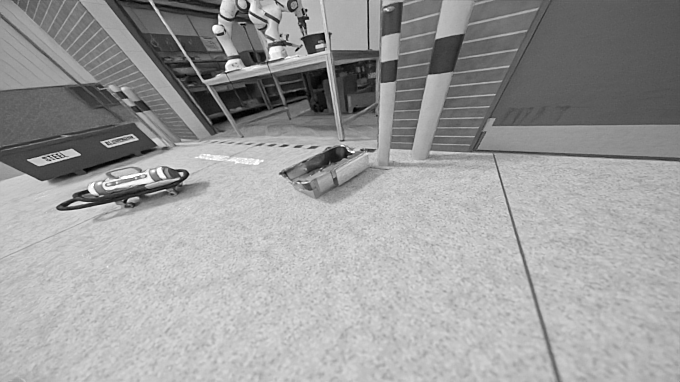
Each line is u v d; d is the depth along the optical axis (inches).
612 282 19.44
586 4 26.18
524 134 40.96
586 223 25.86
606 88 31.16
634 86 29.79
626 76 29.39
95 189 43.86
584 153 39.02
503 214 29.36
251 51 157.51
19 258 37.41
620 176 32.99
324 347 18.21
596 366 14.73
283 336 19.48
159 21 120.81
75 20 76.32
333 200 39.16
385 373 16.07
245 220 37.55
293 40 90.51
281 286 24.29
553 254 22.82
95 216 48.07
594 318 17.21
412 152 49.48
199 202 46.62
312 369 16.96
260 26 64.15
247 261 28.59
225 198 46.48
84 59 97.83
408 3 33.03
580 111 34.55
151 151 104.82
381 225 31.06
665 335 15.64
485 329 17.64
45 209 56.49
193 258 30.71
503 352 16.15
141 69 85.07
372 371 16.29
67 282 30.13
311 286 23.71
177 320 22.45
